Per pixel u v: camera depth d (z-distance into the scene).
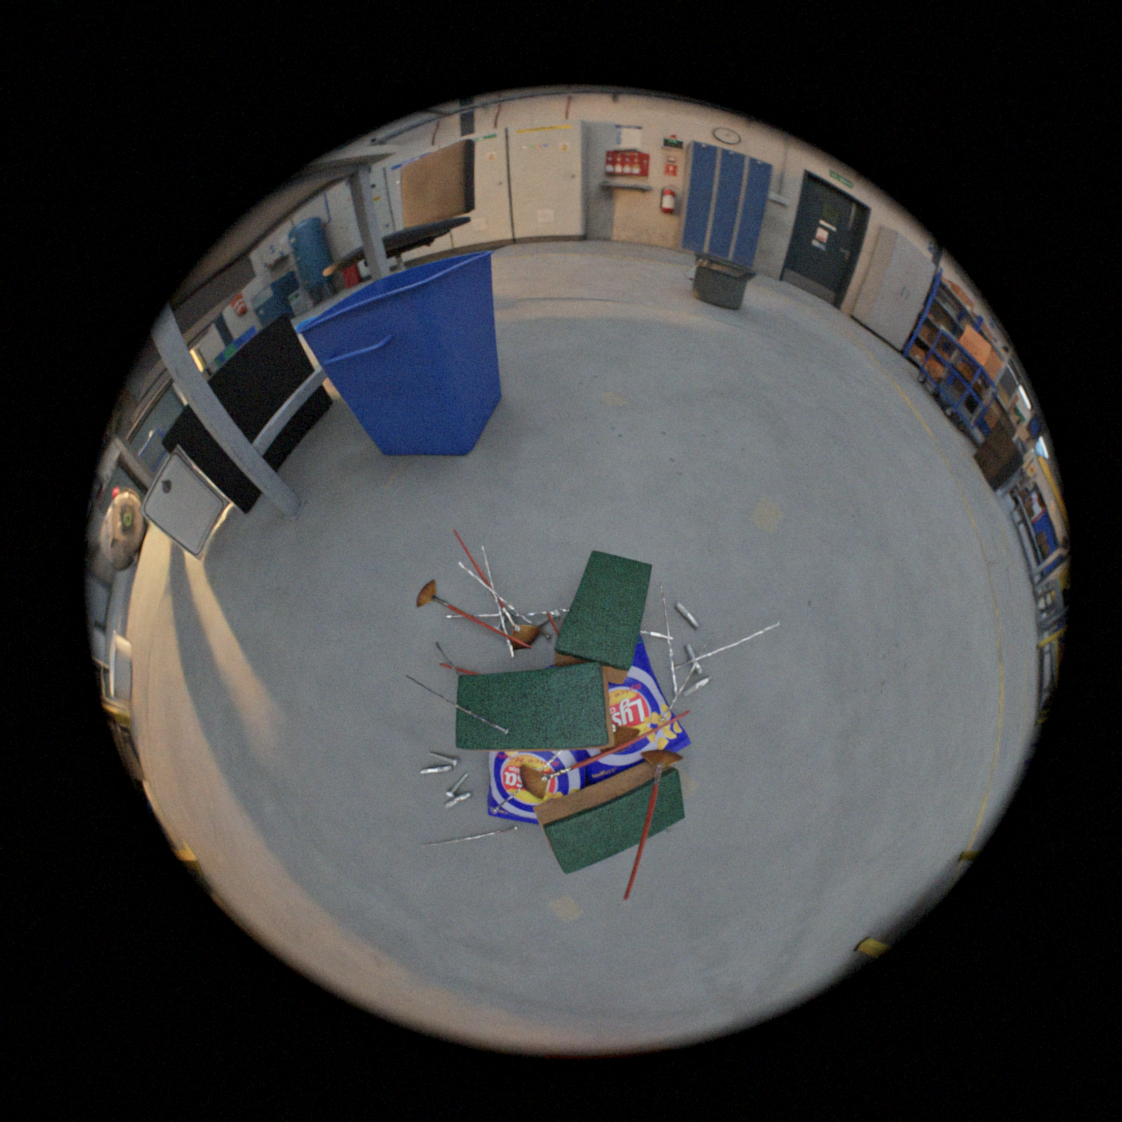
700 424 0.578
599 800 0.257
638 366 0.674
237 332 1.754
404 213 0.502
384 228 1.606
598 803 0.250
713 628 0.405
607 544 0.458
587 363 0.675
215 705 0.303
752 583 0.432
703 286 0.949
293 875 0.179
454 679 0.377
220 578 0.432
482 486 0.504
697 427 0.574
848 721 0.332
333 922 0.144
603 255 1.583
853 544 0.465
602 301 0.924
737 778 0.317
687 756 0.336
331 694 0.355
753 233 1.504
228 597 0.412
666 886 0.252
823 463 0.555
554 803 0.260
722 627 0.406
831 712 0.342
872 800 0.258
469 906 0.231
